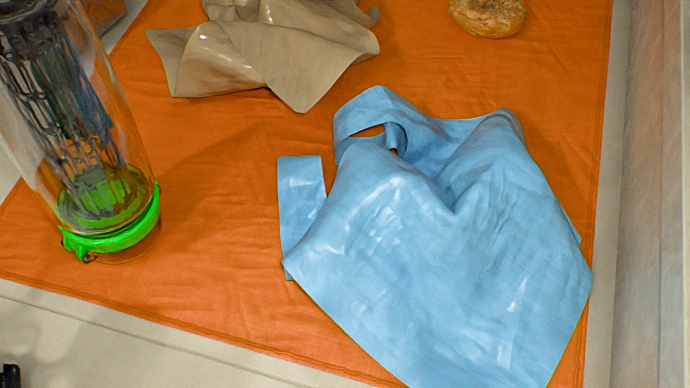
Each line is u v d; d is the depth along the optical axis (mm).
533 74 681
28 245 561
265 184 599
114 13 709
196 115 647
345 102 658
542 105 656
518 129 595
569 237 520
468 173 517
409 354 497
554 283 517
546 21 729
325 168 610
